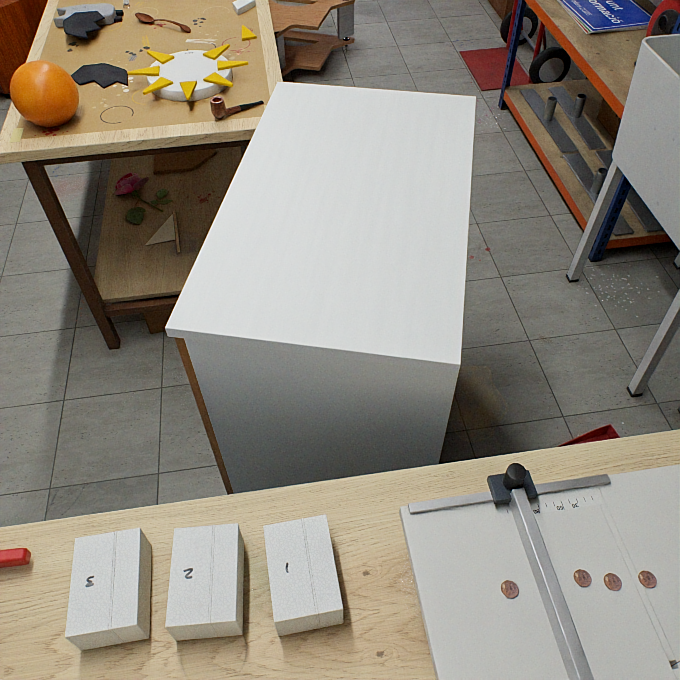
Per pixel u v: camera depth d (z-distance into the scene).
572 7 2.420
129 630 0.745
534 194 2.580
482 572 0.731
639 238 2.264
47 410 1.929
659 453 0.937
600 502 0.784
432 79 3.190
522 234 2.423
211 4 1.968
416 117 1.336
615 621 0.694
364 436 1.115
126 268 2.044
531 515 0.741
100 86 1.651
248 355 0.987
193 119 1.542
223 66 1.634
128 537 0.802
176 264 2.053
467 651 0.677
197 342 0.983
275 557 0.783
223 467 1.318
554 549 0.747
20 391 1.976
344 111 1.355
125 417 1.909
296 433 1.147
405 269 1.041
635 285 2.240
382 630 0.783
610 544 0.750
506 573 0.730
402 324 0.964
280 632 0.768
